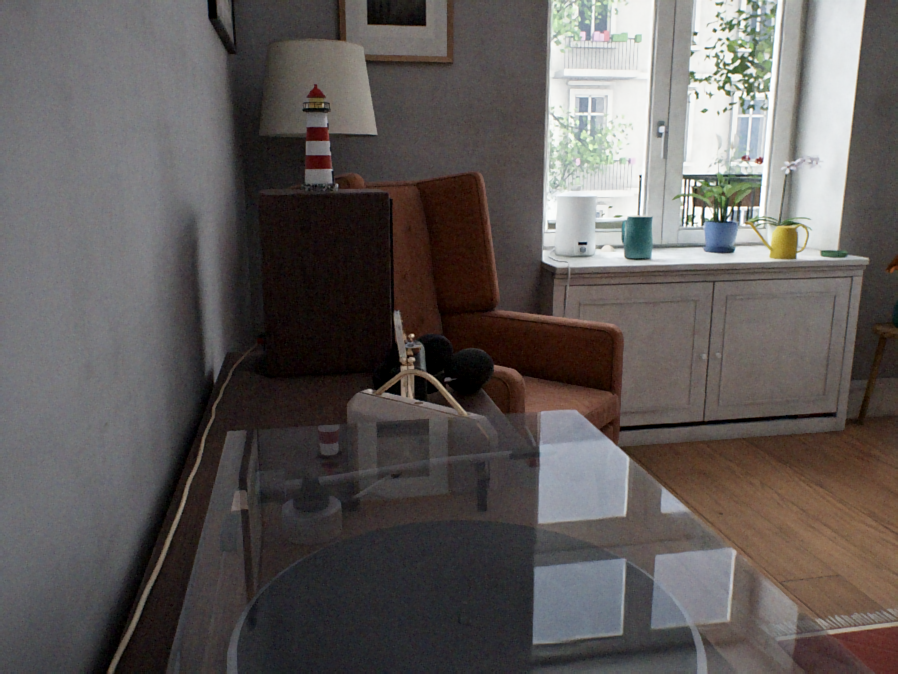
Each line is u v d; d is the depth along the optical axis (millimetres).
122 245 813
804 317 3075
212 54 1819
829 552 2220
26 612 499
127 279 830
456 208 2512
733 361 3058
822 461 2896
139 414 860
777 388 3122
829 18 3200
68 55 647
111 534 718
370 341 1417
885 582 2061
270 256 1350
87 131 696
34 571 516
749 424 3134
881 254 3255
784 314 3055
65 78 635
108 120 776
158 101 1067
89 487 653
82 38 692
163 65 1121
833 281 3064
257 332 2837
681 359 3013
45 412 552
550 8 3126
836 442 3092
